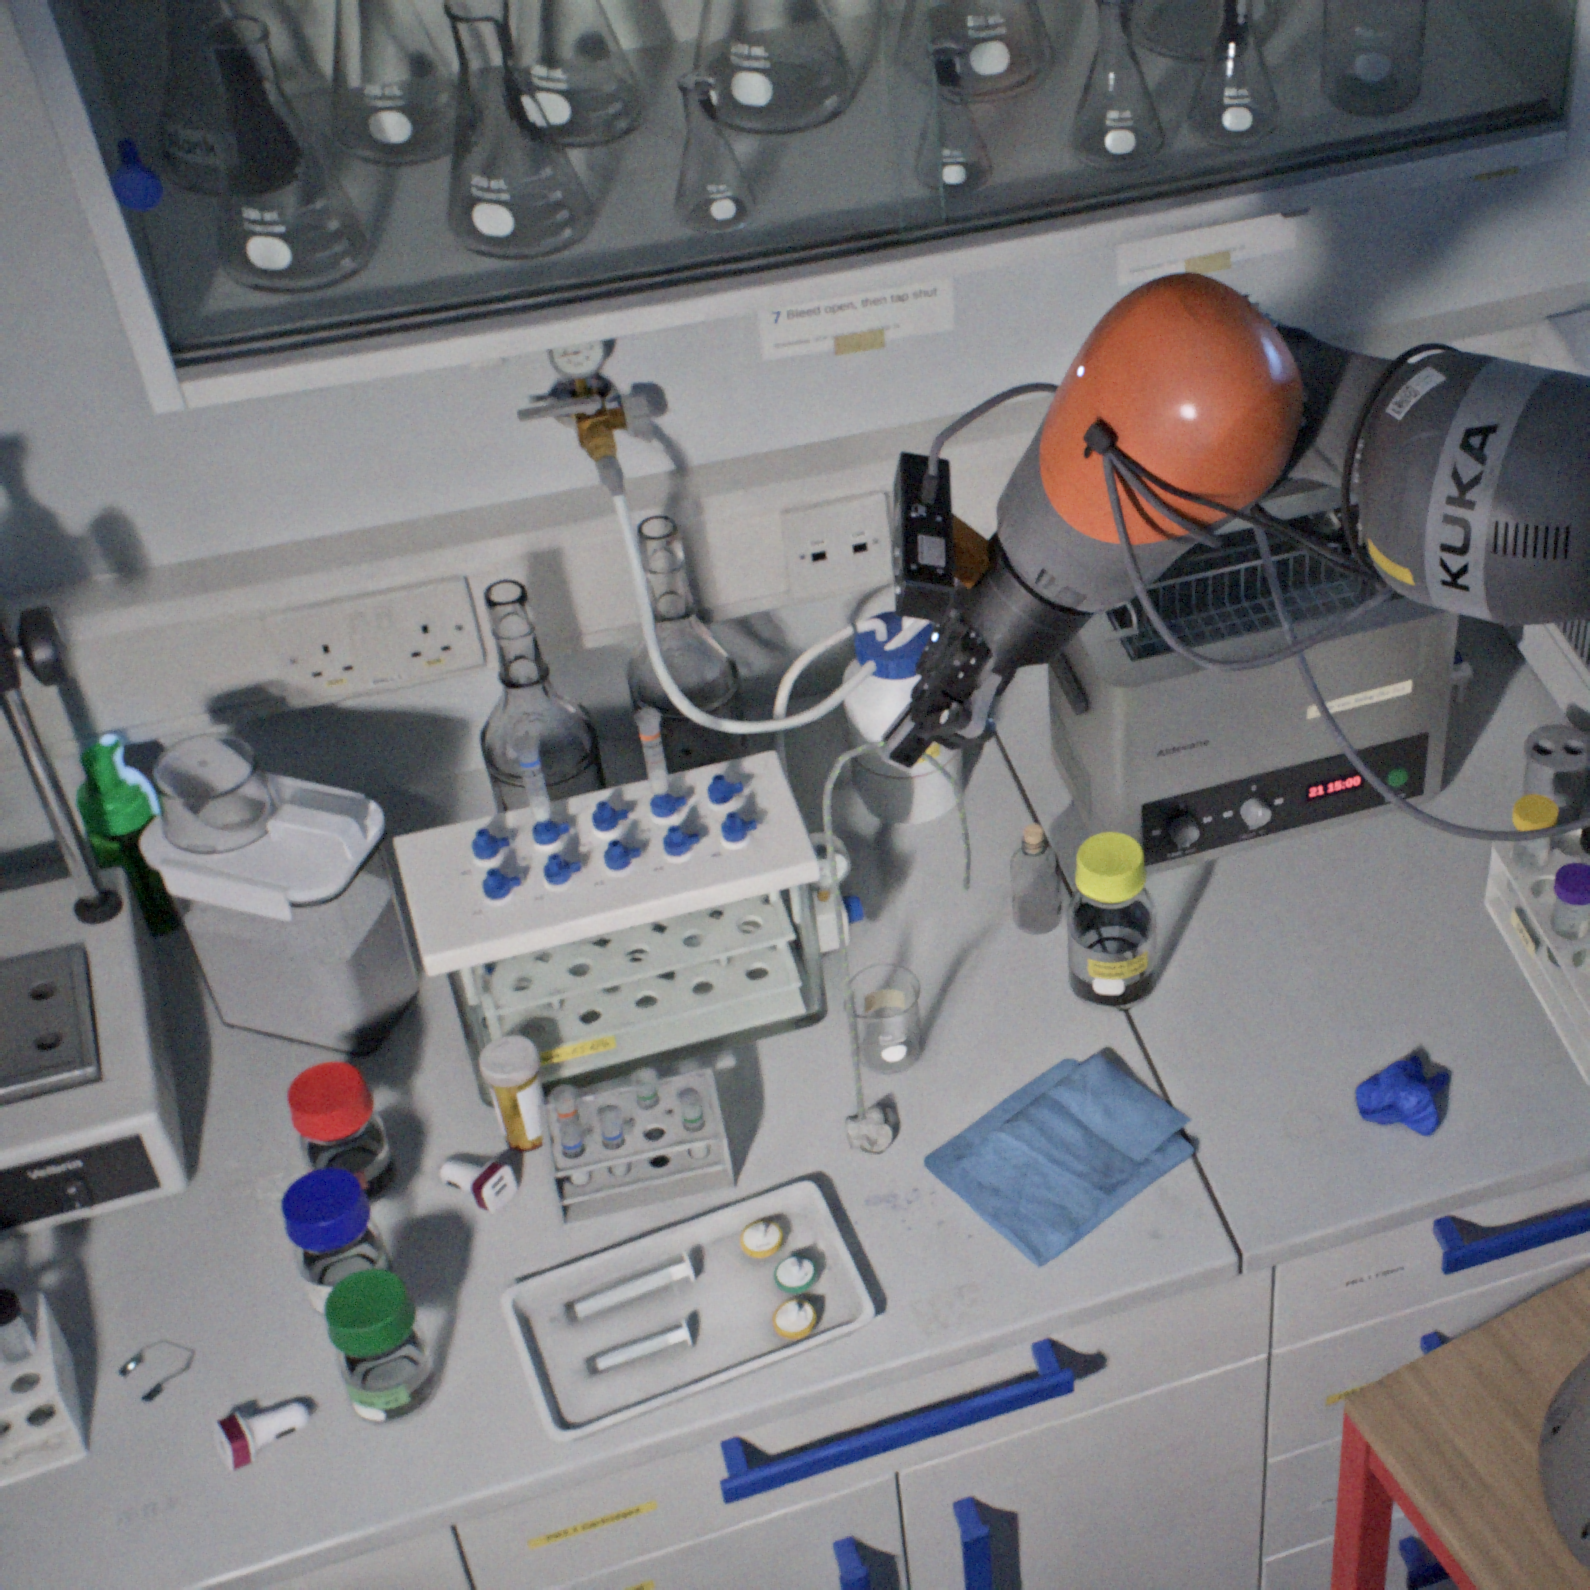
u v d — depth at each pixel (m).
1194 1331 2.046
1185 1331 2.042
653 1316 1.902
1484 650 2.432
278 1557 1.774
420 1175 1.990
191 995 2.110
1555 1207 2.115
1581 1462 1.846
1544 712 2.374
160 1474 1.816
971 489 2.217
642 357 2.090
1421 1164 2.013
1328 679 2.120
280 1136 2.014
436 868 1.948
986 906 2.193
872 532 2.198
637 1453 1.839
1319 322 2.306
